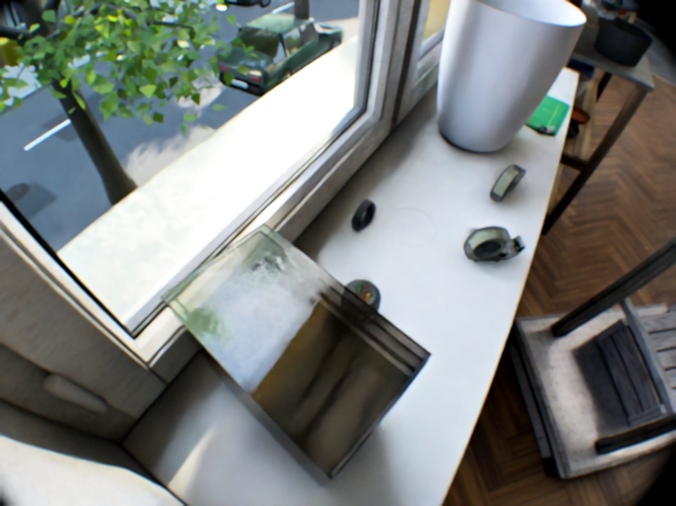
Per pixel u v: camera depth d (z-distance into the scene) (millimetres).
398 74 629
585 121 1549
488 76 620
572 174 2038
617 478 1070
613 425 1030
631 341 1048
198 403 459
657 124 2501
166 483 400
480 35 579
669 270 1623
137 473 378
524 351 1201
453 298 563
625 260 1655
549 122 878
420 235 640
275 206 510
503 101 648
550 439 1046
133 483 334
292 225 534
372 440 438
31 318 225
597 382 1120
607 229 1777
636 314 985
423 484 407
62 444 281
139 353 363
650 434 818
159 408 453
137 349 363
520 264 606
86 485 242
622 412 1054
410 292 569
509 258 614
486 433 1187
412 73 695
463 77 656
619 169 2097
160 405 456
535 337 1222
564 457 982
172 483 400
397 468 418
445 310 550
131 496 294
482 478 1101
